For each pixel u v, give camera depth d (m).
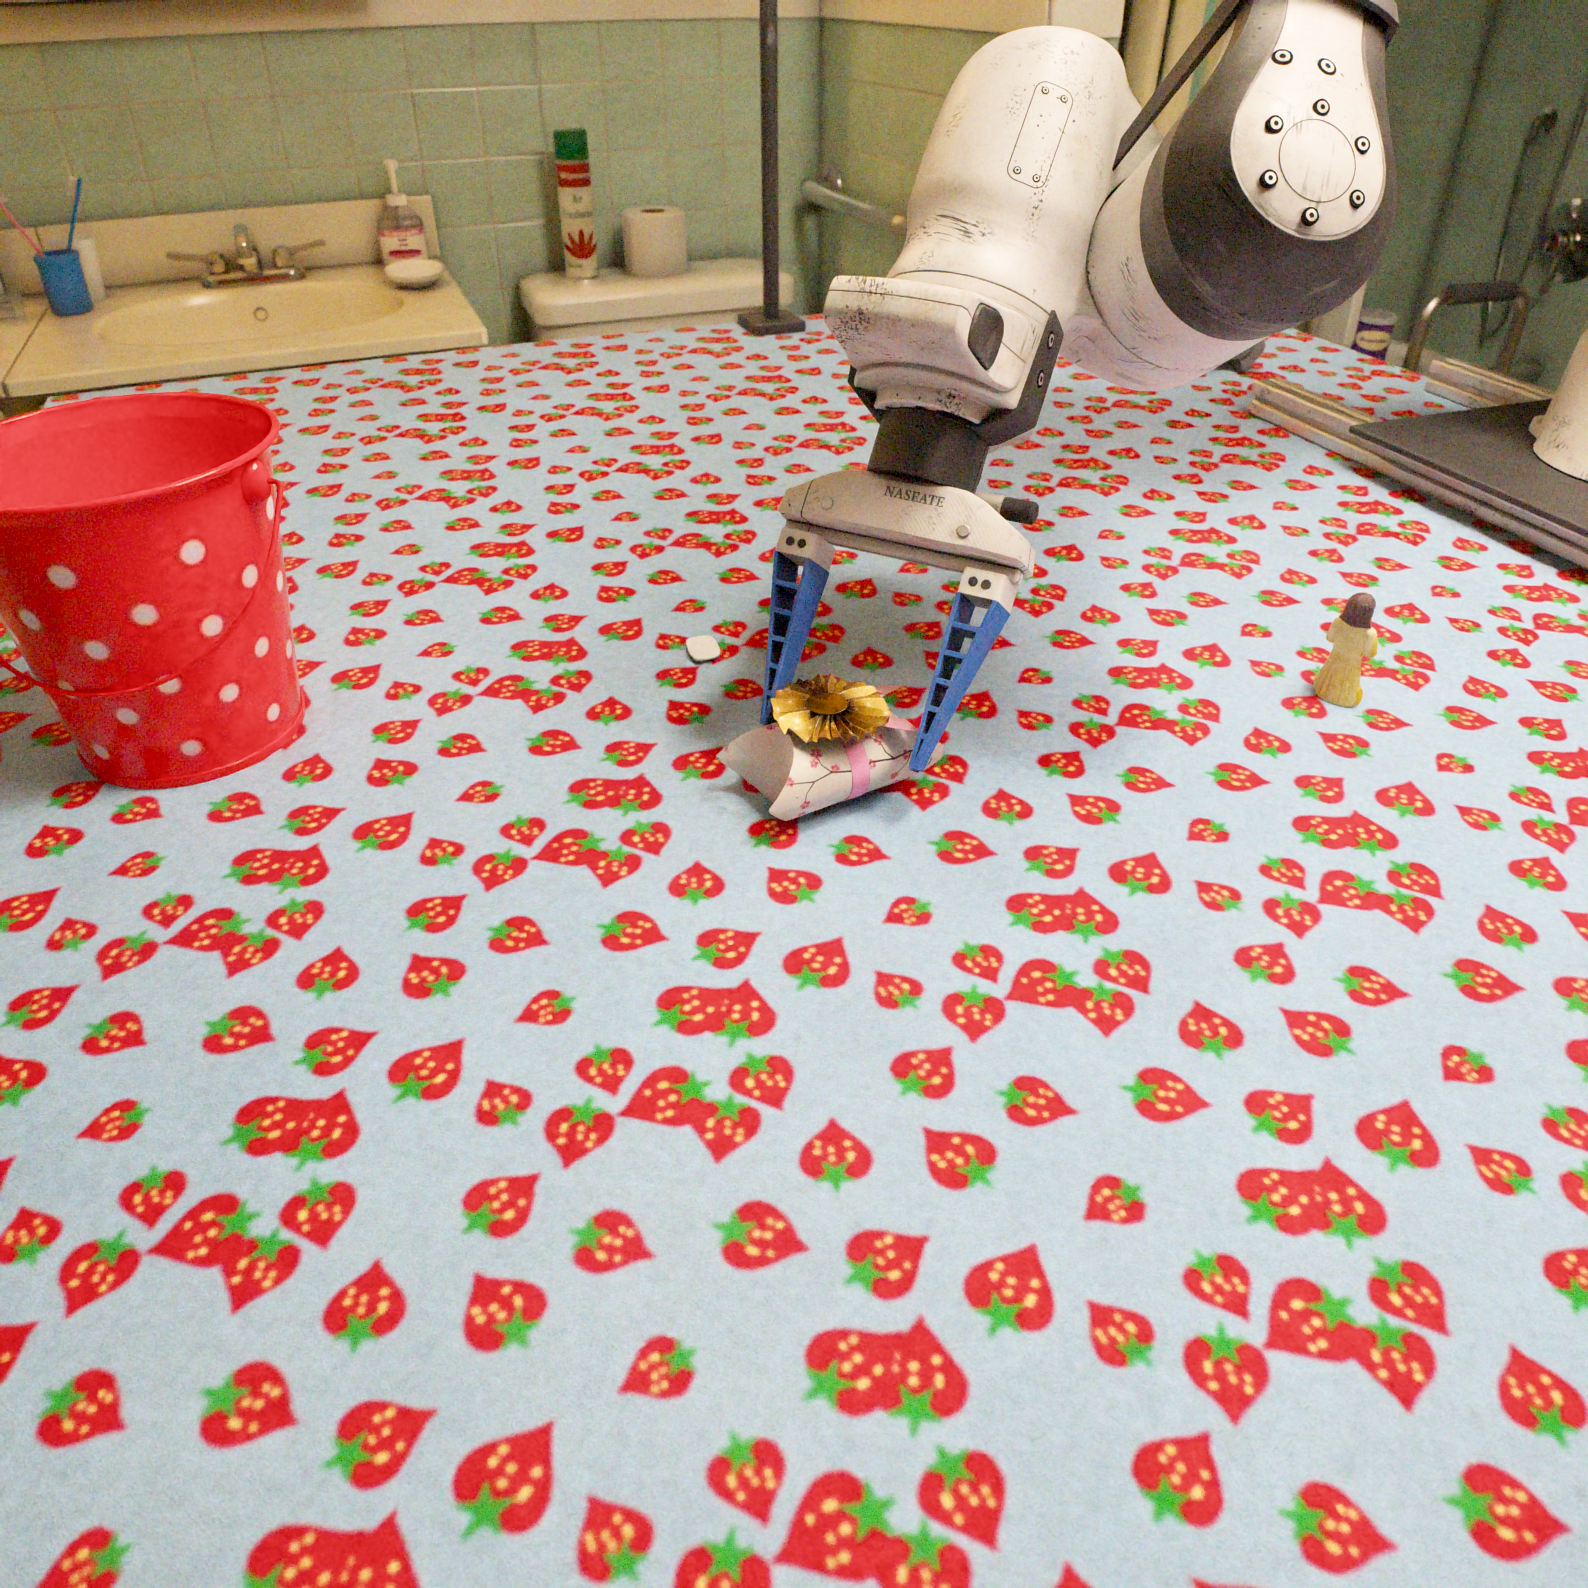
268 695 0.592
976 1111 0.420
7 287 1.787
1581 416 0.837
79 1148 0.404
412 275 1.899
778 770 0.556
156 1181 0.394
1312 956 0.485
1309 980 0.474
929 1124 0.416
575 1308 0.358
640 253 2.038
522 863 0.535
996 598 0.522
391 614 0.736
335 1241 0.376
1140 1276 0.367
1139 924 0.502
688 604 0.747
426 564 0.797
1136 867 0.533
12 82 1.705
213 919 0.503
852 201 1.959
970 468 0.537
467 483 0.920
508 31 1.904
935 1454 0.322
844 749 0.546
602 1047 0.445
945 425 0.527
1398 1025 0.453
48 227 1.807
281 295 1.878
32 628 0.521
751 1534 0.305
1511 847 0.545
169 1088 0.427
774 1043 0.447
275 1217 0.383
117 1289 0.361
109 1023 0.453
